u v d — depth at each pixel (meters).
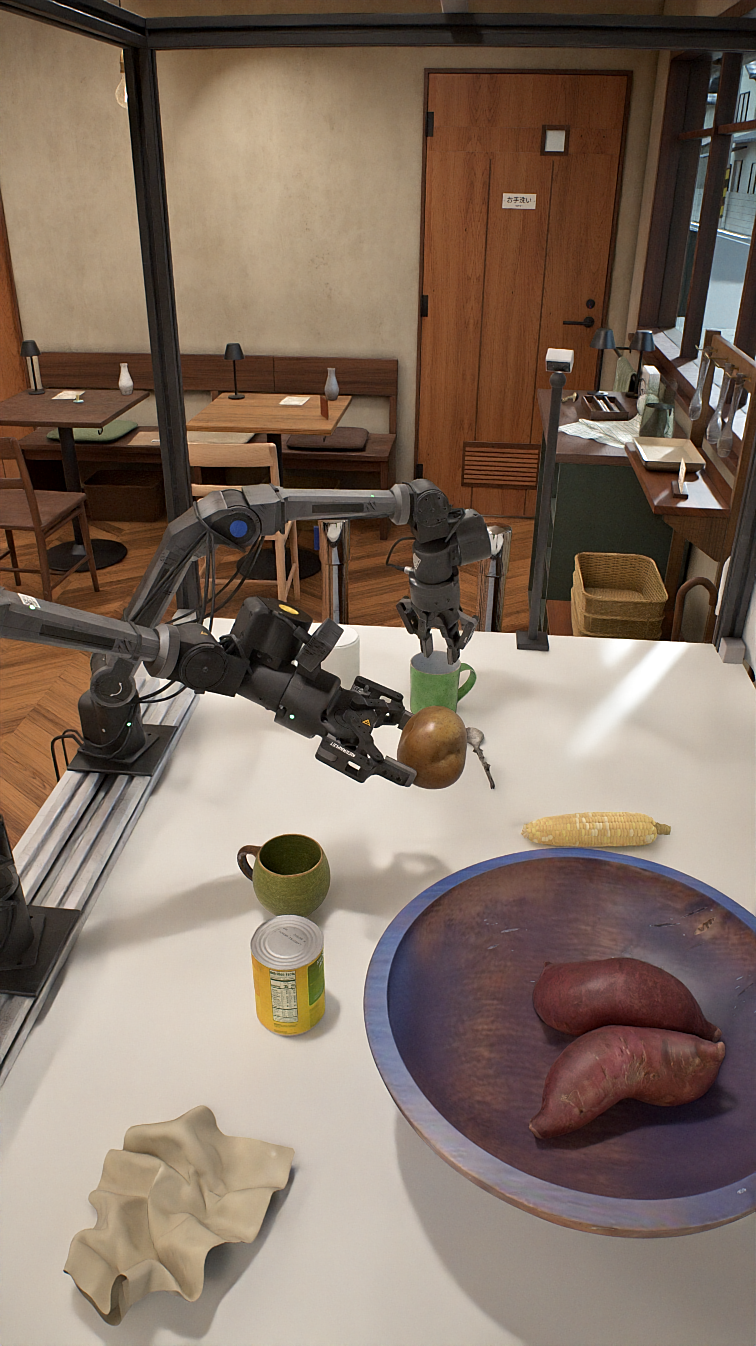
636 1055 0.770
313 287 4.379
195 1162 0.799
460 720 0.965
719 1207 0.631
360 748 0.963
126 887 1.152
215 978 1.024
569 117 3.893
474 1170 0.657
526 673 1.644
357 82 3.931
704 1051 0.754
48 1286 0.730
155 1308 0.717
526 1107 0.799
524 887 0.959
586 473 2.689
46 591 3.535
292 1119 0.871
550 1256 0.757
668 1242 0.766
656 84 3.766
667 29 1.257
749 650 1.676
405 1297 0.728
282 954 0.924
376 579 4.094
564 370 1.488
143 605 1.211
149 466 4.926
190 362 4.587
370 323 4.431
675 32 1.257
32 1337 0.695
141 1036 0.954
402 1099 0.710
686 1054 0.761
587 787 1.345
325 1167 0.828
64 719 3.056
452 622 1.390
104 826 1.206
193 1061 0.927
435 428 4.636
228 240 4.318
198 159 4.157
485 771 1.367
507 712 1.527
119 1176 0.795
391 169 4.088
